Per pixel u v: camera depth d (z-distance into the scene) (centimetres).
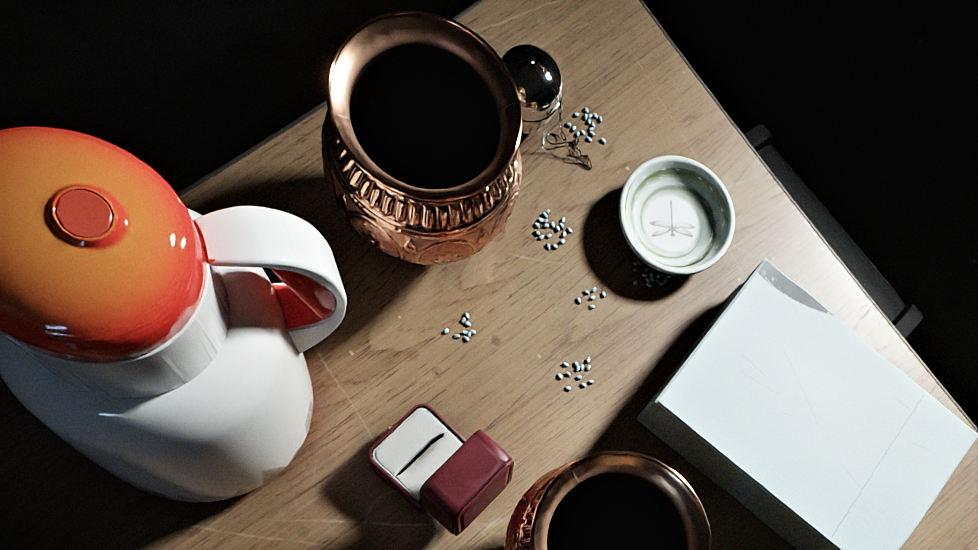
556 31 67.5
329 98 49.3
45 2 132.5
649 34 69.1
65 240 34.1
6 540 55.3
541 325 64.5
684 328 66.9
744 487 63.3
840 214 157.0
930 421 64.7
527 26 67.0
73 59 132.2
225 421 44.3
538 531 49.5
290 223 40.6
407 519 60.6
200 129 134.7
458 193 50.6
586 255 65.9
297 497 59.3
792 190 99.9
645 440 65.2
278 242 39.7
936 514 69.6
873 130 160.4
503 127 52.2
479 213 53.6
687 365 61.2
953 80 164.9
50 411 42.0
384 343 61.8
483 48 51.9
